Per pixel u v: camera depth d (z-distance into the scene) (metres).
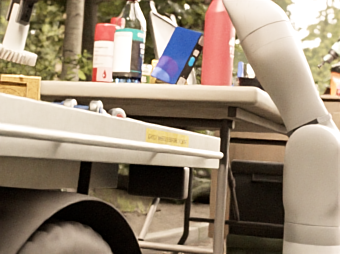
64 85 1.786
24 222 0.778
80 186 1.059
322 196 1.141
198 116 2.123
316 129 1.151
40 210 0.806
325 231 1.142
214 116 2.077
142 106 1.886
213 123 1.757
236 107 1.690
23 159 1.118
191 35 1.826
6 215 0.793
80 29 8.600
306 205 1.147
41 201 0.830
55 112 0.795
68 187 1.261
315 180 1.144
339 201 1.145
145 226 1.830
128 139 0.991
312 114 1.226
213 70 1.738
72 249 0.877
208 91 1.662
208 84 1.741
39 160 1.163
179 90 1.686
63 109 0.812
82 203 0.988
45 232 0.845
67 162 1.253
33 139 0.695
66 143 0.822
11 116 0.712
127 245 1.068
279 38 1.203
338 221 1.156
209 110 1.867
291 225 1.162
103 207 0.985
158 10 9.587
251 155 3.702
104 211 1.003
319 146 1.143
